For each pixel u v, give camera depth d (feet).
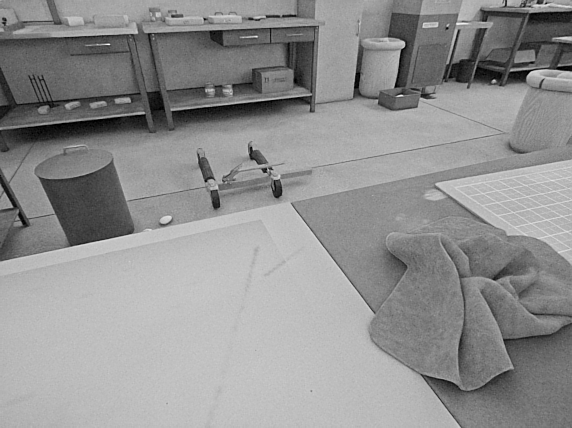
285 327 0.944
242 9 11.367
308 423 0.734
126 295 1.048
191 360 0.862
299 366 0.846
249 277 1.109
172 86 11.861
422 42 12.232
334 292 1.051
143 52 11.008
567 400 0.771
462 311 0.881
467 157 8.503
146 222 6.225
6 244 5.715
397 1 12.480
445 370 0.782
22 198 6.986
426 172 7.828
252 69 11.593
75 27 8.911
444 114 11.418
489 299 0.915
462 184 1.603
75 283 1.093
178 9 10.727
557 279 1.078
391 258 1.182
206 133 10.080
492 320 0.833
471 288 0.901
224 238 1.285
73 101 10.733
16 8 9.377
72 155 5.232
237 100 10.678
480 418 0.740
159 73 9.366
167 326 0.950
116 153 8.888
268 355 0.872
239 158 8.562
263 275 1.116
